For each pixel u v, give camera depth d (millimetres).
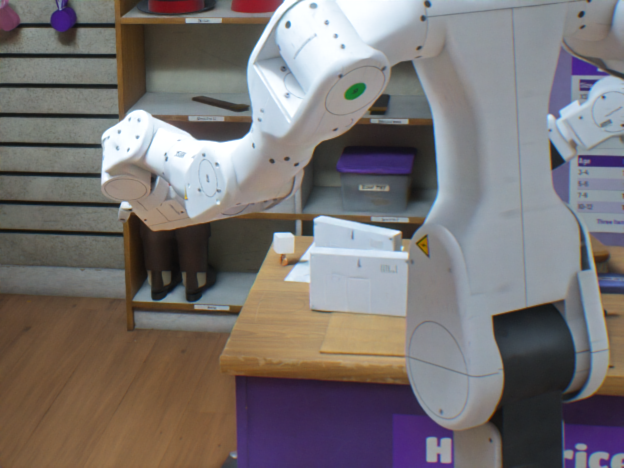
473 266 2096
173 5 5099
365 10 2054
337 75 2005
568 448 2514
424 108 5049
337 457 2610
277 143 2121
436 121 2170
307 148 2134
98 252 5602
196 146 2396
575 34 2184
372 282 2719
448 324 2113
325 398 2594
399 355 2554
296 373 2571
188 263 5223
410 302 2184
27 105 5552
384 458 2591
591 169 3920
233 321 5231
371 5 2056
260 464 2645
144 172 2561
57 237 5627
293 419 2615
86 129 5518
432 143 5254
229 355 2596
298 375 2571
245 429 2639
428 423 2561
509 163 2111
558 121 2699
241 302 5220
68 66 5487
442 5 2058
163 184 2618
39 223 5632
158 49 5410
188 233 5186
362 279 2724
